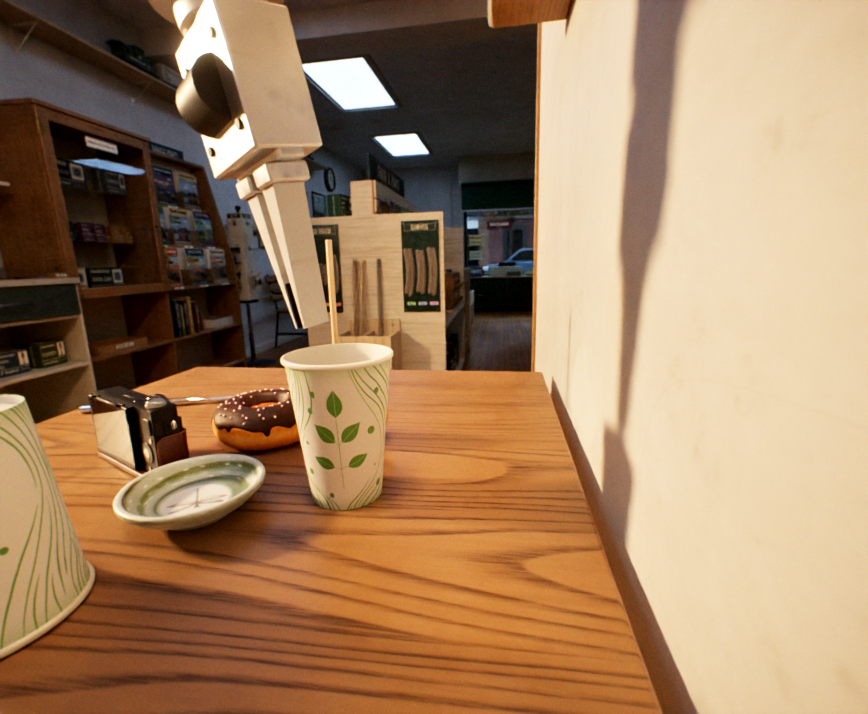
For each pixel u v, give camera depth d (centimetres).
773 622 12.9
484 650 20.0
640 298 25.2
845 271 10.3
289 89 26.1
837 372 10.5
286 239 28.3
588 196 40.6
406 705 17.6
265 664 19.6
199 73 24.5
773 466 12.9
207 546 28.0
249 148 25.4
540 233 91.0
